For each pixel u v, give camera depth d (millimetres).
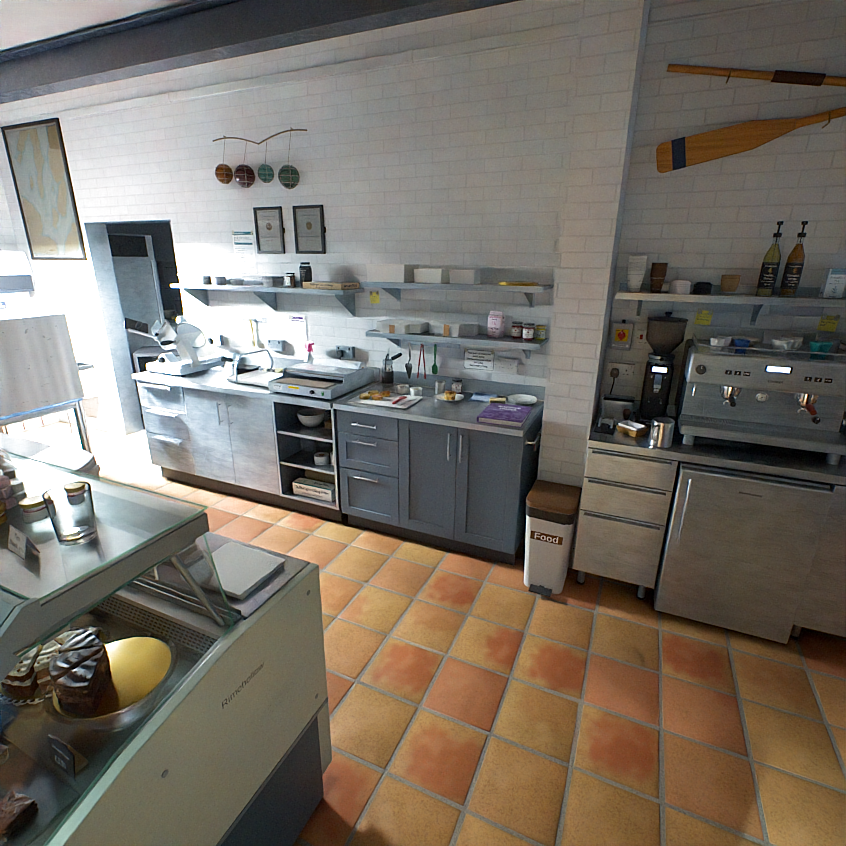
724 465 2250
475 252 3073
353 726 1943
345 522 3445
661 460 2360
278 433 3399
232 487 3814
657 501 2424
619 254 2748
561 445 2764
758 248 2484
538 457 2852
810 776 1768
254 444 3494
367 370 3470
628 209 2667
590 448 2485
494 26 2676
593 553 2644
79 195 4359
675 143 2430
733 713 2012
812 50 2198
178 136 3739
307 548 3133
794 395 2249
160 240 10005
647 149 2554
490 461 2777
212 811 1172
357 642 2369
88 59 3093
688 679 2174
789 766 1803
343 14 2379
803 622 2309
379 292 3426
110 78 3097
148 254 5319
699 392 2485
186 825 1099
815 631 2465
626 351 2880
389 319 3420
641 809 1658
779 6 2201
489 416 2731
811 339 2503
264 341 3976
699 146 2395
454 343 3307
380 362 3587
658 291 2608
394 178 3148
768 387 2206
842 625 2244
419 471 2995
